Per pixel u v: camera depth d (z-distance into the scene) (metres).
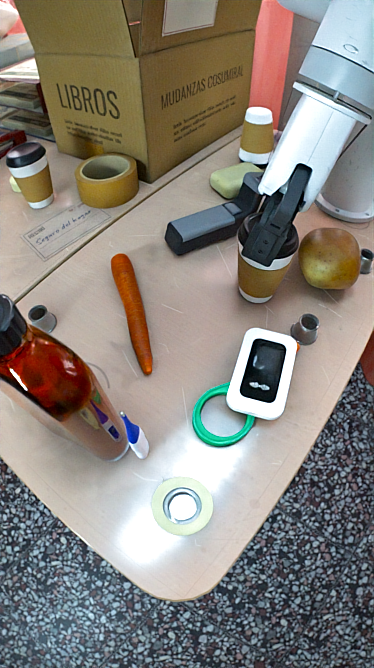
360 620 0.736
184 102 0.503
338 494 0.960
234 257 0.468
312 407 0.354
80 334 0.404
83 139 0.569
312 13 0.228
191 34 0.410
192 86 0.493
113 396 0.363
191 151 0.601
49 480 0.313
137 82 0.409
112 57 0.393
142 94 0.423
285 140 0.246
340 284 0.396
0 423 0.343
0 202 0.557
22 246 0.489
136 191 0.543
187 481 0.298
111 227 0.504
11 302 0.166
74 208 0.532
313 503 0.950
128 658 0.705
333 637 0.716
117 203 0.526
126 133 0.499
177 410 0.355
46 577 0.830
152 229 0.499
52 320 0.405
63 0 0.327
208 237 0.462
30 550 0.872
